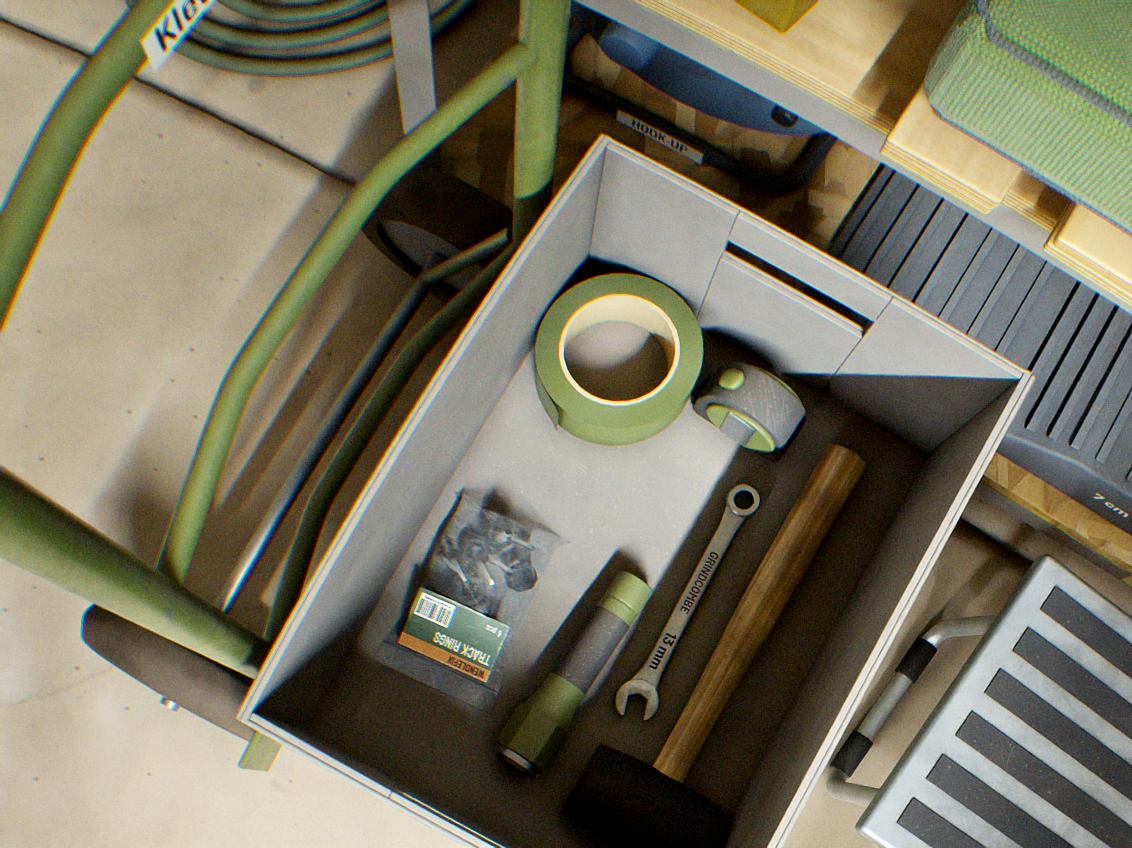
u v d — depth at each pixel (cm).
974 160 68.7
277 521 103.0
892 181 114.9
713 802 95.2
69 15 106.8
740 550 99.4
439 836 115.8
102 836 108.3
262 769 94.0
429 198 97.7
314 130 113.6
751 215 79.4
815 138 114.8
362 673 92.8
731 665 95.8
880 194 114.7
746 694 99.3
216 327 111.4
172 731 110.2
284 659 73.4
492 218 99.3
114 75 31.3
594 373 97.1
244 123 111.9
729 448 99.4
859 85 72.3
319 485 85.2
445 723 94.1
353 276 114.6
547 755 93.0
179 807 110.2
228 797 111.3
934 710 104.1
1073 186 67.5
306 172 113.4
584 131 110.0
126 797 109.0
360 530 75.3
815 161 113.3
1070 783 105.0
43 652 107.2
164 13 31.2
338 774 73.2
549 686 93.3
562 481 96.4
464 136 107.5
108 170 108.5
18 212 30.4
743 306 91.8
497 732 95.0
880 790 102.9
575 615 96.5
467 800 94.4
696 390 98.9
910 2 73.2
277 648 72.5
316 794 113.3
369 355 104.8
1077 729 105.3
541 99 66.6
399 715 93.4
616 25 91.8
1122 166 63.7
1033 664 104.6
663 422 95.5
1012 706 104.1
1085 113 61.2
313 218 113.6
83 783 108.0
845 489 98.9
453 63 116.8
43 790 107.0
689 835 92.5
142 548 109.7
